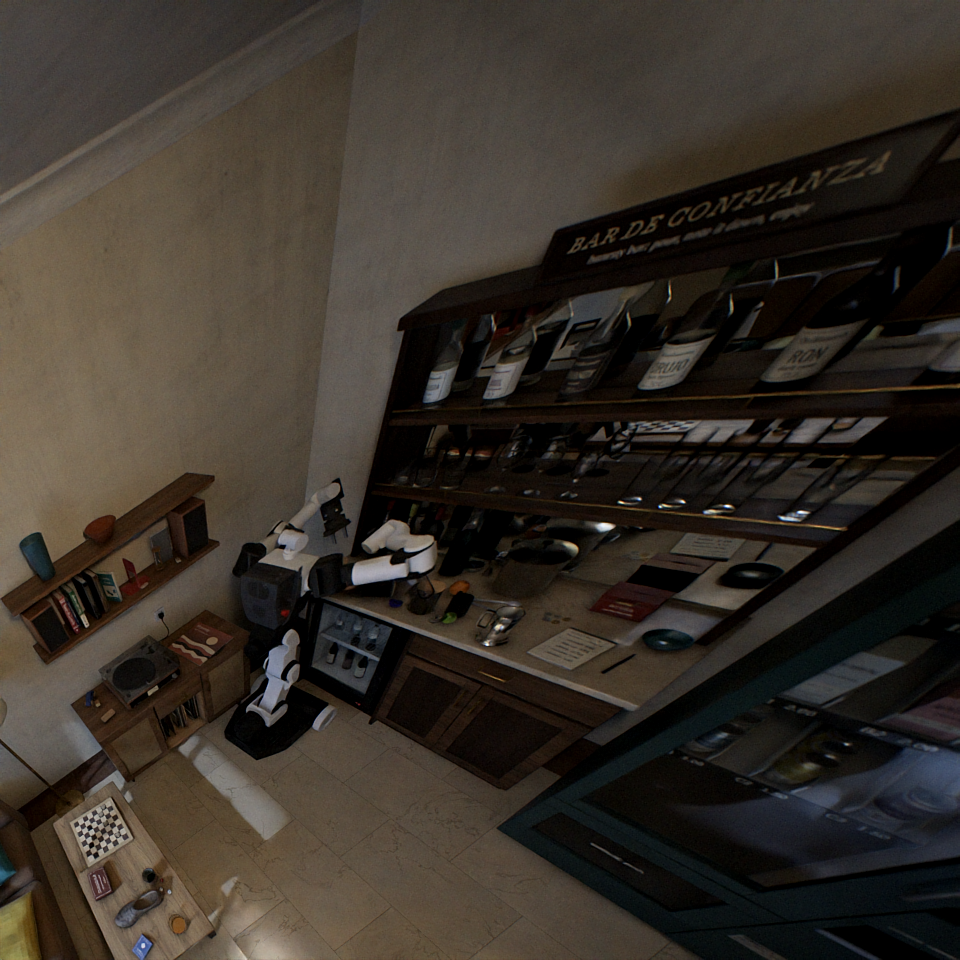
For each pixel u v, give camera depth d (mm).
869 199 679
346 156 1328
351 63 1192
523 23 946
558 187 1035
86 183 1075
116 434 1546
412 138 1189
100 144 1013
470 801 1880
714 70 810
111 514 1756
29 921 1879
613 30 867
